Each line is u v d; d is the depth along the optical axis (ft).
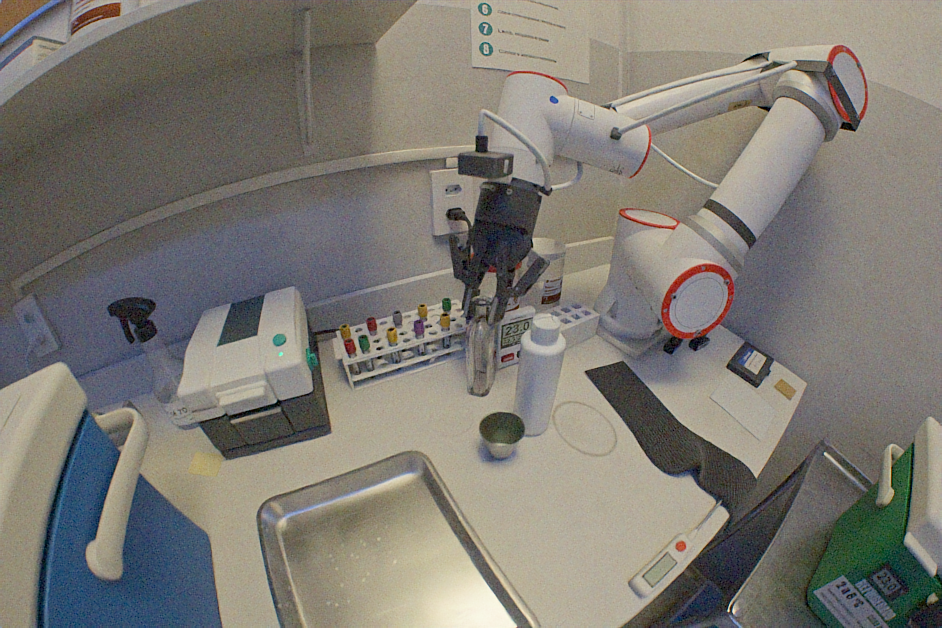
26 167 0.541
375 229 1.848
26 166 0.539
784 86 0.737
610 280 1.865
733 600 0.667
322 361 1.801
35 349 0.897
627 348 1.763
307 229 1.659
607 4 1.591
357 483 1.115
